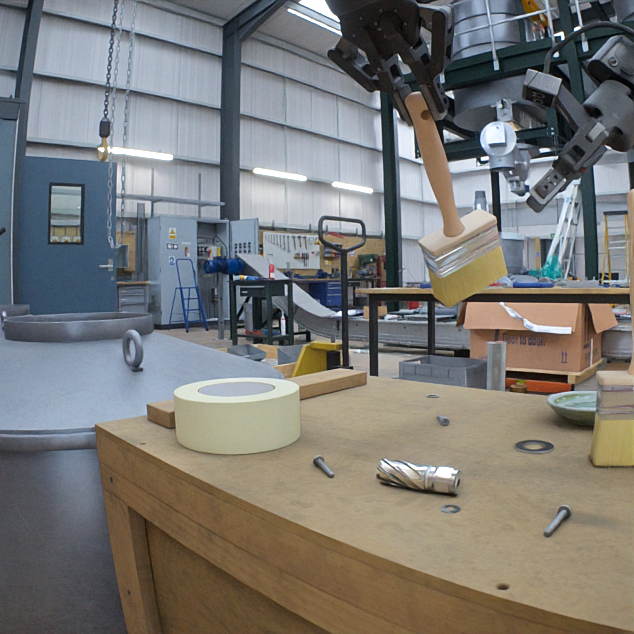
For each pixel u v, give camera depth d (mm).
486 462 419
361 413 611
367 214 14753
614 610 191
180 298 9593
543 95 525
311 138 13099
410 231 16335
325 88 13182
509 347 3967
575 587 217
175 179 10258
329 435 523
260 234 11585
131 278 9340
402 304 14868
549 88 515
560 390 2484
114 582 710
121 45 9177
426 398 678
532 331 3829
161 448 476
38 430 672
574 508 310
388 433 524
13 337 953
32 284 4296
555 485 354
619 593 203
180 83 10238
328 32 11932
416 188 16612
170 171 10166
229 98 10701
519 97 7418
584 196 6094
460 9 7755
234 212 10557
